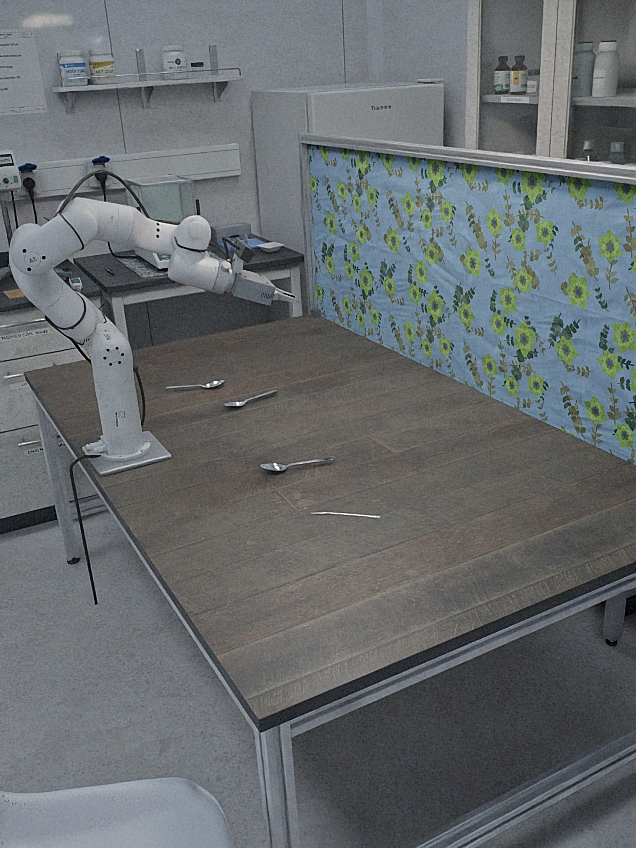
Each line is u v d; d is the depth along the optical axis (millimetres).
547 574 1543
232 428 2231
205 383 2554
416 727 2191
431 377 2501
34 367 2990
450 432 2136
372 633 1413
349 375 2553
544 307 2063
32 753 2177
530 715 2209
